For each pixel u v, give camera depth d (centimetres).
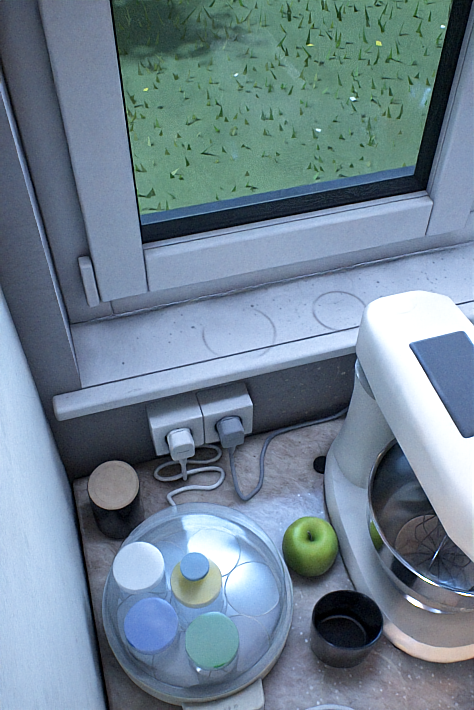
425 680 88.2
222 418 99.8
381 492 92.8
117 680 88.2
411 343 80.0
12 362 71.1
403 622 88.9
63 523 85.0
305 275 109.4
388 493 94.6
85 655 77.4
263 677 86.1
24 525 56.1
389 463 91.5
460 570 92.4
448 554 93.0
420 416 75.3
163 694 81.8
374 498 91.0
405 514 96.4
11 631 42.6
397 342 81.0
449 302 85.7
